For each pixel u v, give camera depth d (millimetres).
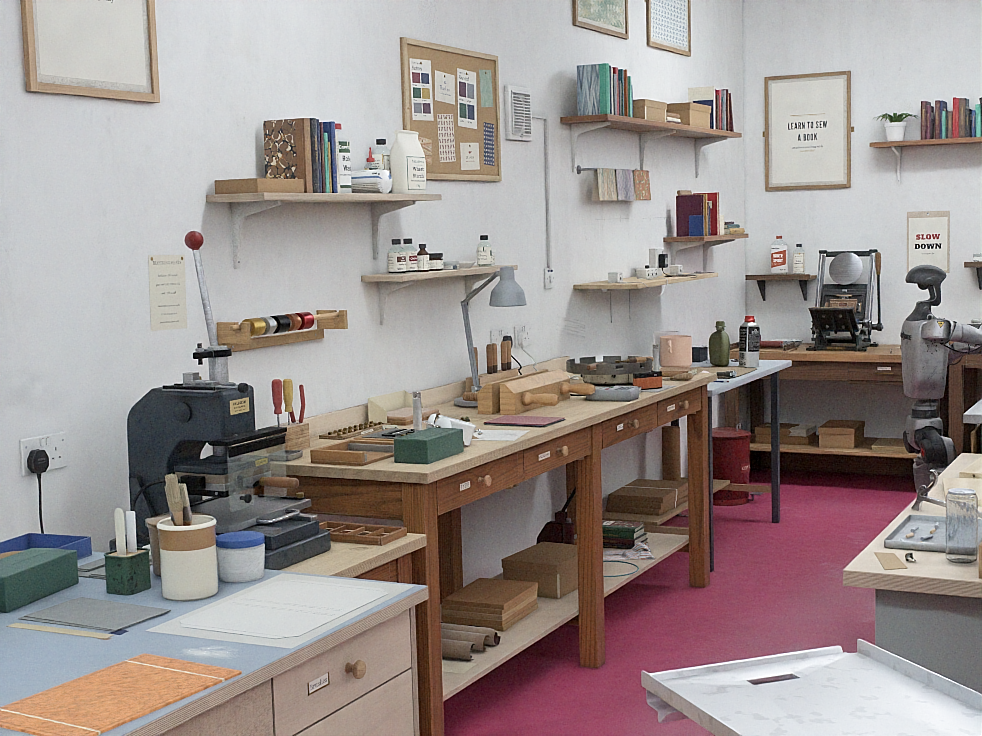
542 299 5957
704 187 7805
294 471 3889
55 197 3447
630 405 4979
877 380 7637
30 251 3379
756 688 1857
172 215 3834
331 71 4505
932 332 5035
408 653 2680
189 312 3907
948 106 7897
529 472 4332
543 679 4751
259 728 2263
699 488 5822
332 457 3860
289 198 3972
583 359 5709
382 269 4807
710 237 7223
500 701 4546
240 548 2740
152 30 3720
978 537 3302
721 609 5533
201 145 3937
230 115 4050
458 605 4675
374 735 2577
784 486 7989
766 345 7999
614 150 6630
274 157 4132
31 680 2181
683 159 7488
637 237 6919
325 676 2428
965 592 2941
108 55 3587
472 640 4401
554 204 6043
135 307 3711
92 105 3554
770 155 8366
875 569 3046
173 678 2157
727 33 8106
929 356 5107
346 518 4642
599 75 6025
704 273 7025
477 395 4864
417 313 5025
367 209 4714
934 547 3182
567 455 4585
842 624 5286
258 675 2207
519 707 4484
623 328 6782
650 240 7079
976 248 7911
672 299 7386
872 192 8133
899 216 8080
